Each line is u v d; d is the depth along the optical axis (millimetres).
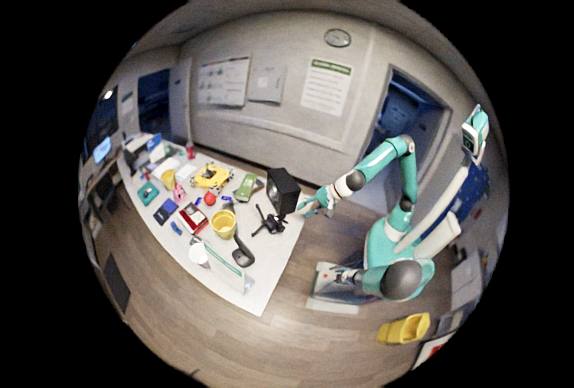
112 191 788
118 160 675
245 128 2091
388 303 1070
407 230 705
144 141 791
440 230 435
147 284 677
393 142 431
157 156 805
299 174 2271
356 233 1827
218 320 784
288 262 1415
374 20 484
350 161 1860
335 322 949
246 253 443
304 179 2294
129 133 1272
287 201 642
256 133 2087
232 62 1414
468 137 161
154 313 464
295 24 886
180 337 426
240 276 317
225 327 749
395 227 629
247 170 2382
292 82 1474
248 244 560
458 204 994
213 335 632
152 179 666
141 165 727
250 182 745
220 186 713
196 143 2664
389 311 982
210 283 397
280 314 983
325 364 533
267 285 450
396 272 187
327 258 1512
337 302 976
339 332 854
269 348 675
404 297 152
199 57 1379
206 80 1680
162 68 1181
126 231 932
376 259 554
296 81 1453
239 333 741
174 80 1606
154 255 980
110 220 802
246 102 1815
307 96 1537
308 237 1685
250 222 640
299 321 948
